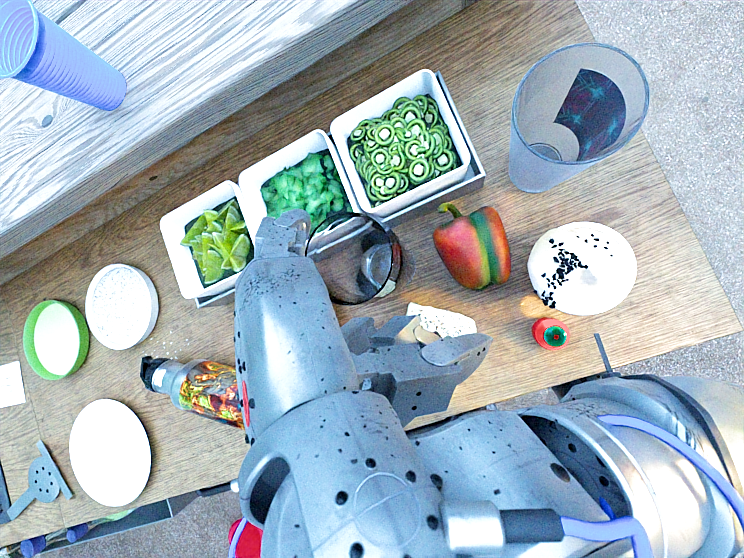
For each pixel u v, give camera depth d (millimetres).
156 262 538
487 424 110
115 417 549
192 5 327
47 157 379
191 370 449
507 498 91
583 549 86
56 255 598
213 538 1583
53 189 376
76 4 372
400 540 75
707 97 1085
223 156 506
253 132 490
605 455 107
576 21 380
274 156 393
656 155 1125
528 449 104
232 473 497
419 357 159
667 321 355
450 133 369
